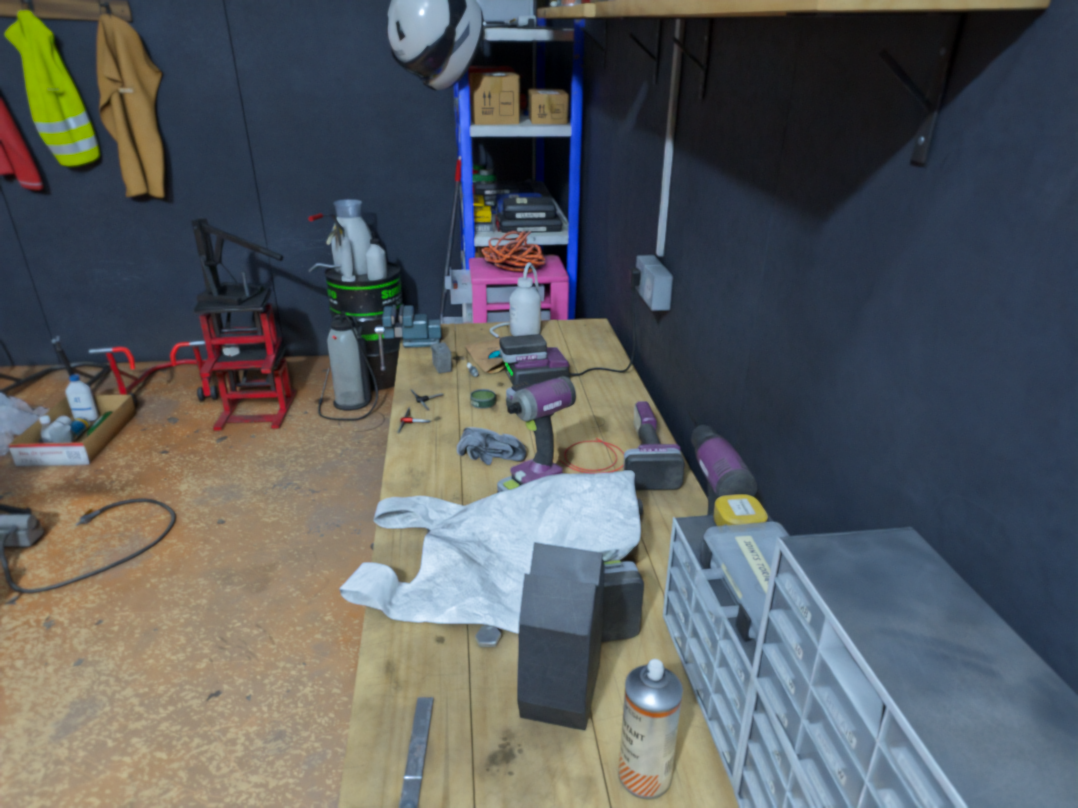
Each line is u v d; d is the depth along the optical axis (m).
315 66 3.718
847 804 0.631
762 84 1.189
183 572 2.677
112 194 3.874
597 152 2.510
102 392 3.944
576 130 2.629
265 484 3.183
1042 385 0.653
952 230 0.757
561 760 0.932
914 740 0.528
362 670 1.056
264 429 3.609
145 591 2.589
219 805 1.898
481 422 1.712
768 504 1.235
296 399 3.898
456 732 0.966
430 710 0.991
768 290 1.196
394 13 2.290
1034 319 0.658
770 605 0.763
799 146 1.073
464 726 0.974
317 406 3.830
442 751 0.941
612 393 1.856
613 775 0.915
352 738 0.958
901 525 0.866
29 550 2.785
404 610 1.156
